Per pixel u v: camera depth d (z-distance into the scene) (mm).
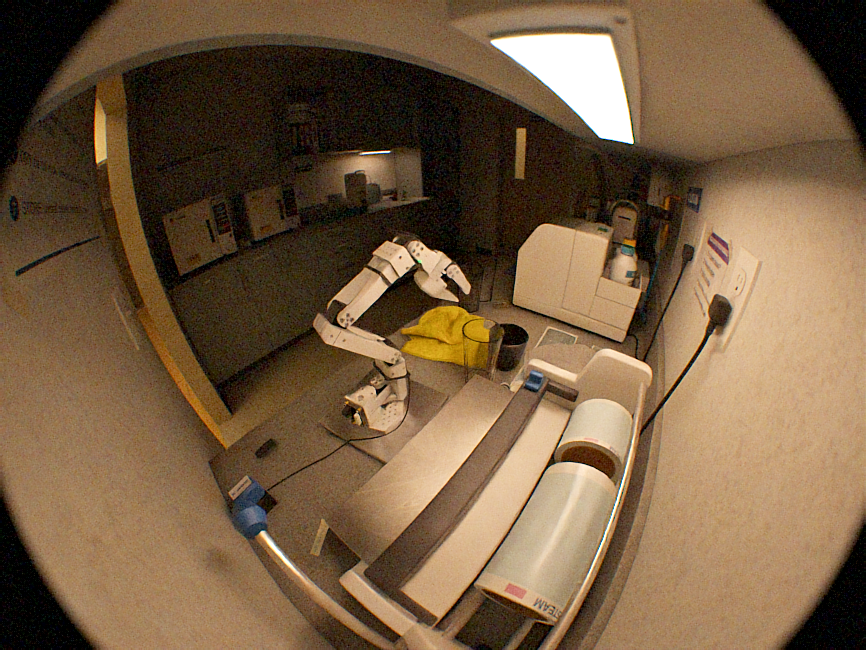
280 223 1786
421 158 2803
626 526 239
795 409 68
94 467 74
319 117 1844
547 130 2566
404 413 504
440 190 3265
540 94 238
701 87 82
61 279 88
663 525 182
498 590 158
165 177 1223
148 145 969
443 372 608
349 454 439
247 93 1410
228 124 1441
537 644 183
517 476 327
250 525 155
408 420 490
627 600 145
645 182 1865
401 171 3046
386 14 80
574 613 119
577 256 632
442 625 219
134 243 774
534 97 256
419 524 236
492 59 150
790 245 91
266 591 199
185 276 1347
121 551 52
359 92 1946
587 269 631
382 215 2442
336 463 423
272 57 1348
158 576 69
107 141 406
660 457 288
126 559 52
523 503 296
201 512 218
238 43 67
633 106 147
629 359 319
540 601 141
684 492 179
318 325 356
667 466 252
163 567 82
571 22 56
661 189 796
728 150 182
